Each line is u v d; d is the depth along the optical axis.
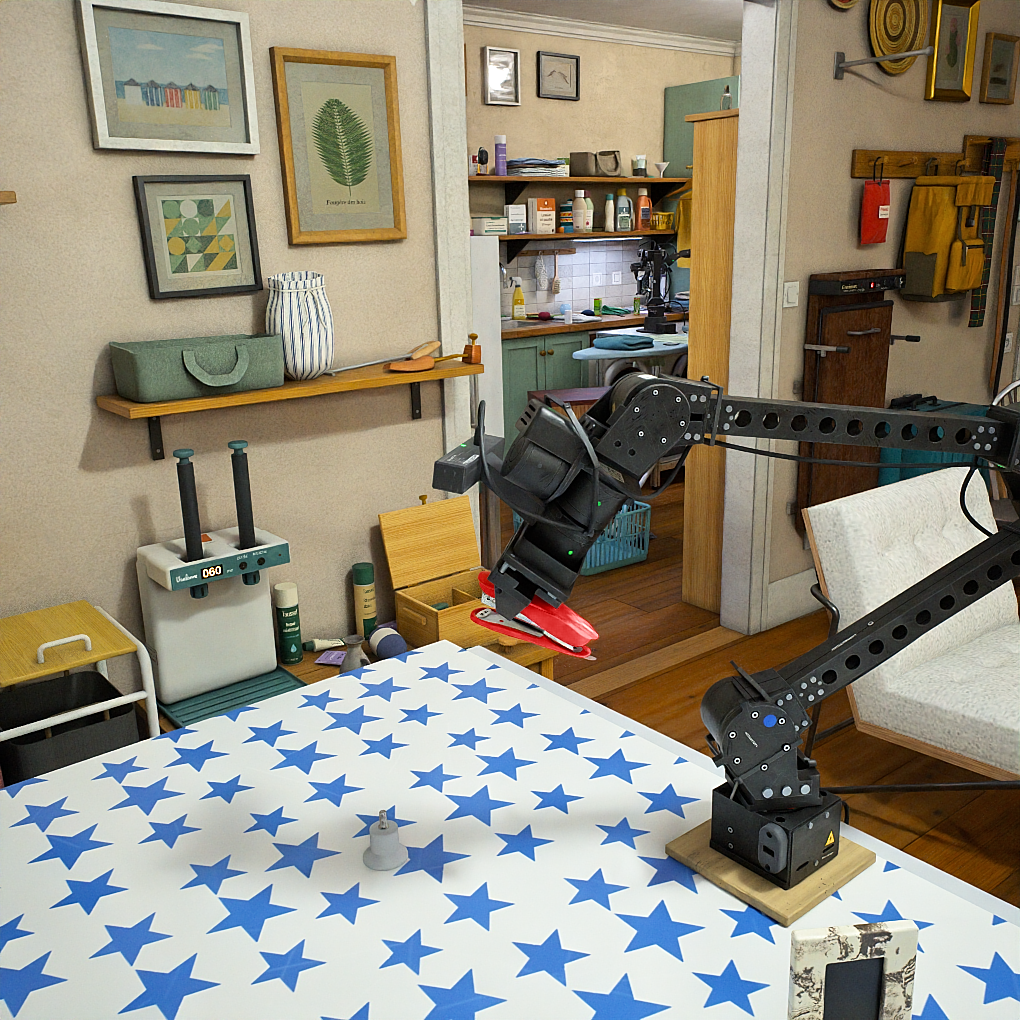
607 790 1.178
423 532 2.520
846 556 2.379
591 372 5.911
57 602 2.078
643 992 0.869
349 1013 0.855
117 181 1.990
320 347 2.157
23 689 2.004
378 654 2.337
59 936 0.960
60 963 0.925
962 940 0.924
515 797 1.168
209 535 2.176
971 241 3.593
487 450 0.936
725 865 1.017
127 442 2.101
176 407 1.943
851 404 3.567
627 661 3.418
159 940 0.950
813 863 0.997
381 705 1.402
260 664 2.270
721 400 0.874
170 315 2.105
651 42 6.443
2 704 1.984
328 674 2.300
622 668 3.365
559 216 6.288
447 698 1.418
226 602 2.186
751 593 3.565
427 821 1.126
